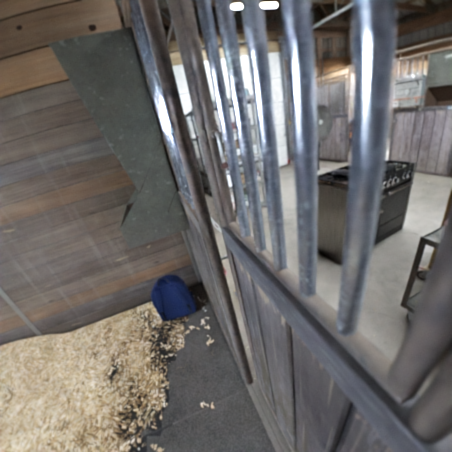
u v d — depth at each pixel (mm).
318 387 397
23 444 1138
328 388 355
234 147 459
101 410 1315
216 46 372
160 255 2058
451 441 172
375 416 239
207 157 617
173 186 1259
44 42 1184
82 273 1853
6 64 1150
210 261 872
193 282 2320
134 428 1196
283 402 761
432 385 166
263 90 274
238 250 612
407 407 212
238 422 1146
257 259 523
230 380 1369
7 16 1047
